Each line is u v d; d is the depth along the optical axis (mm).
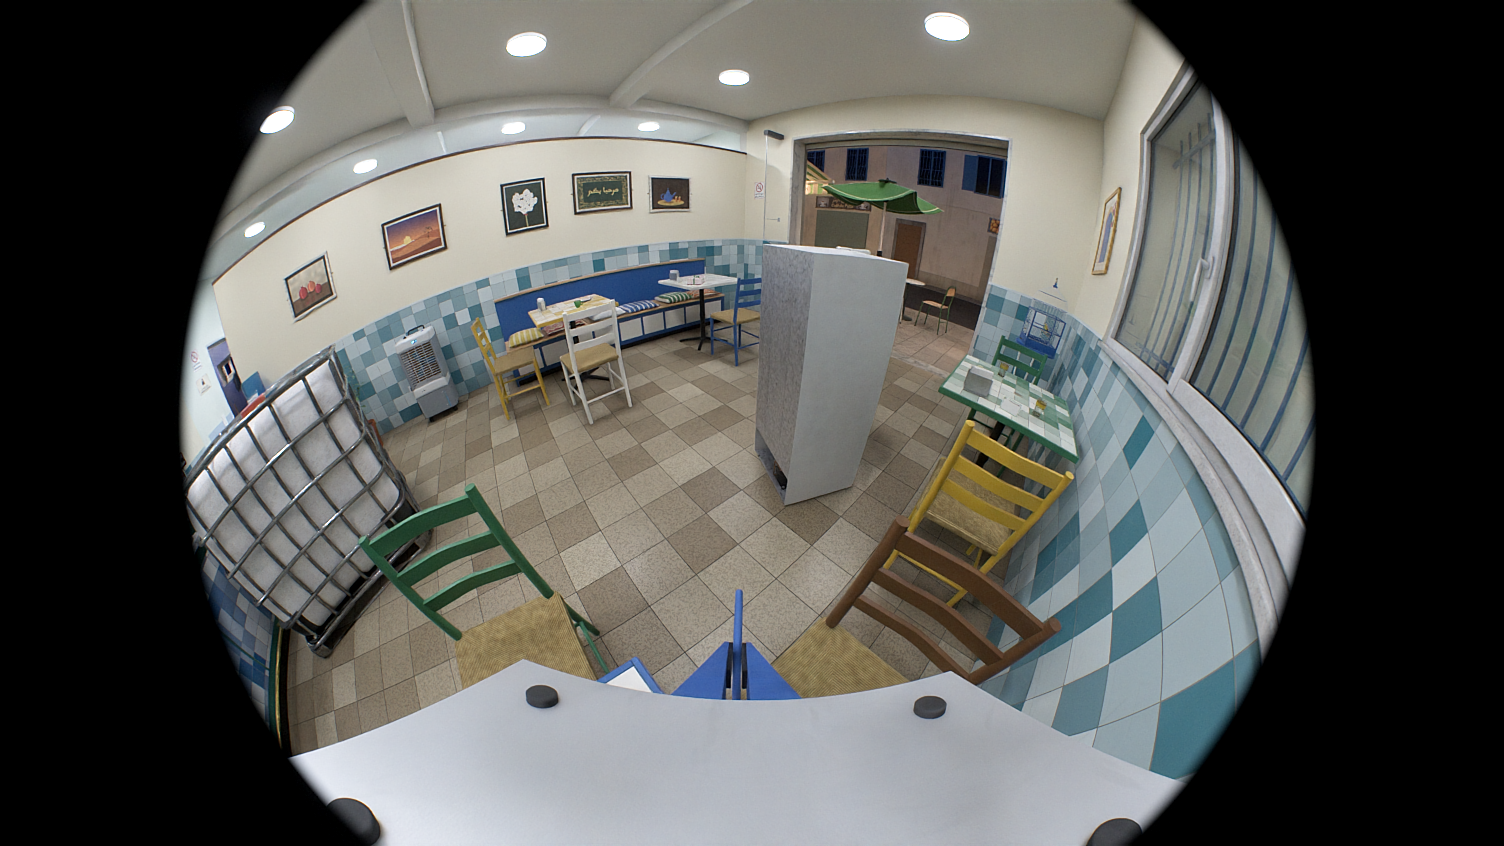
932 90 1527
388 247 1314
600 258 3040
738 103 2555
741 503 1597
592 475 1714
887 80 1595
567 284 2894
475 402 2398
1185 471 226
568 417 2213
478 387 2635
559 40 854
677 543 1376
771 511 1555
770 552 1352
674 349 3345
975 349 2589
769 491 1671
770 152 3240
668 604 1120
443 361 2083
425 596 872
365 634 545
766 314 1355
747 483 1718
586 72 1409
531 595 1052
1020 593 856
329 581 471
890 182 3999
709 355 3204
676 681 859
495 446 1875
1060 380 1659
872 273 974
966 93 1354
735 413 2300
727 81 1938
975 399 1099
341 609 494
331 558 514
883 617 555
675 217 3400
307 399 433
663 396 2489
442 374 2024
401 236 1372
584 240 2803
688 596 1157
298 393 388
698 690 75
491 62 762
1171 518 235
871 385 1279
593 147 2274
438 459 1692
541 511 1453
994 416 1026
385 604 732
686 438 2040
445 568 1034
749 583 1220
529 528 1349
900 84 1603
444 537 1181
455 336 2238
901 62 1244
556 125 2369
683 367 2953
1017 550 1165
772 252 1163
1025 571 933
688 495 1631
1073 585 529
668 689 830
